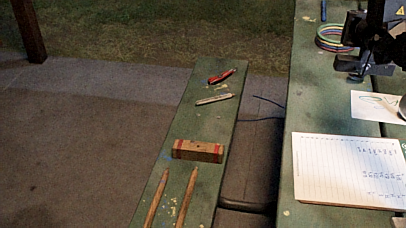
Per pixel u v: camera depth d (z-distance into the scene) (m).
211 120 1.596
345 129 1.065
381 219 0.849
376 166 0.958
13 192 1.938
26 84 2.624
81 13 3.356
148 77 2.652
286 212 0.869
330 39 1.343
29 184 1.974
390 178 0.929
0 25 3.285
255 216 1.800
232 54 2.861
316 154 0.992
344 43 0.926
